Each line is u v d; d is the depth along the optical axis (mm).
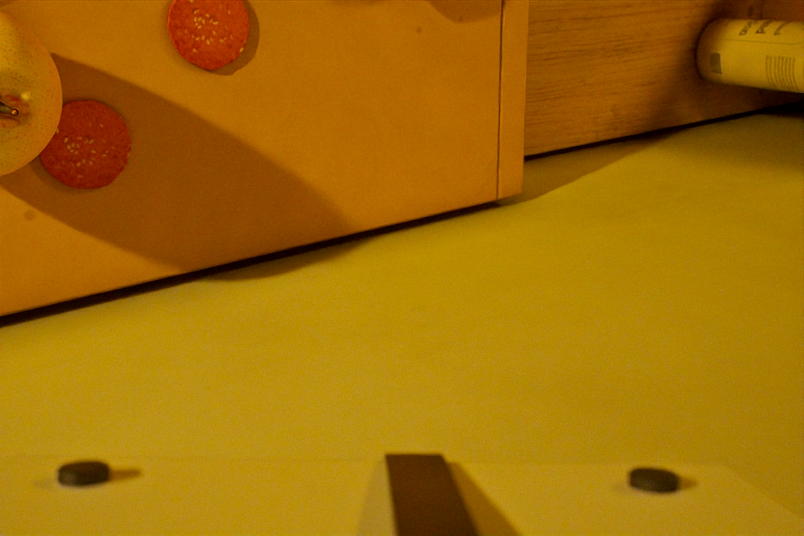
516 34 632
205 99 502
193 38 484
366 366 421
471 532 77
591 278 528
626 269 542
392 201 606
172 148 498
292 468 106
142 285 532
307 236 572
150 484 98
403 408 381
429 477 98
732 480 105
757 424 362
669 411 374
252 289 522
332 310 488
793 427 359
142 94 479
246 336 457
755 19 898
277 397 393
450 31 595
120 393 399
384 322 471
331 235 583
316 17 530
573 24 803
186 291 521
